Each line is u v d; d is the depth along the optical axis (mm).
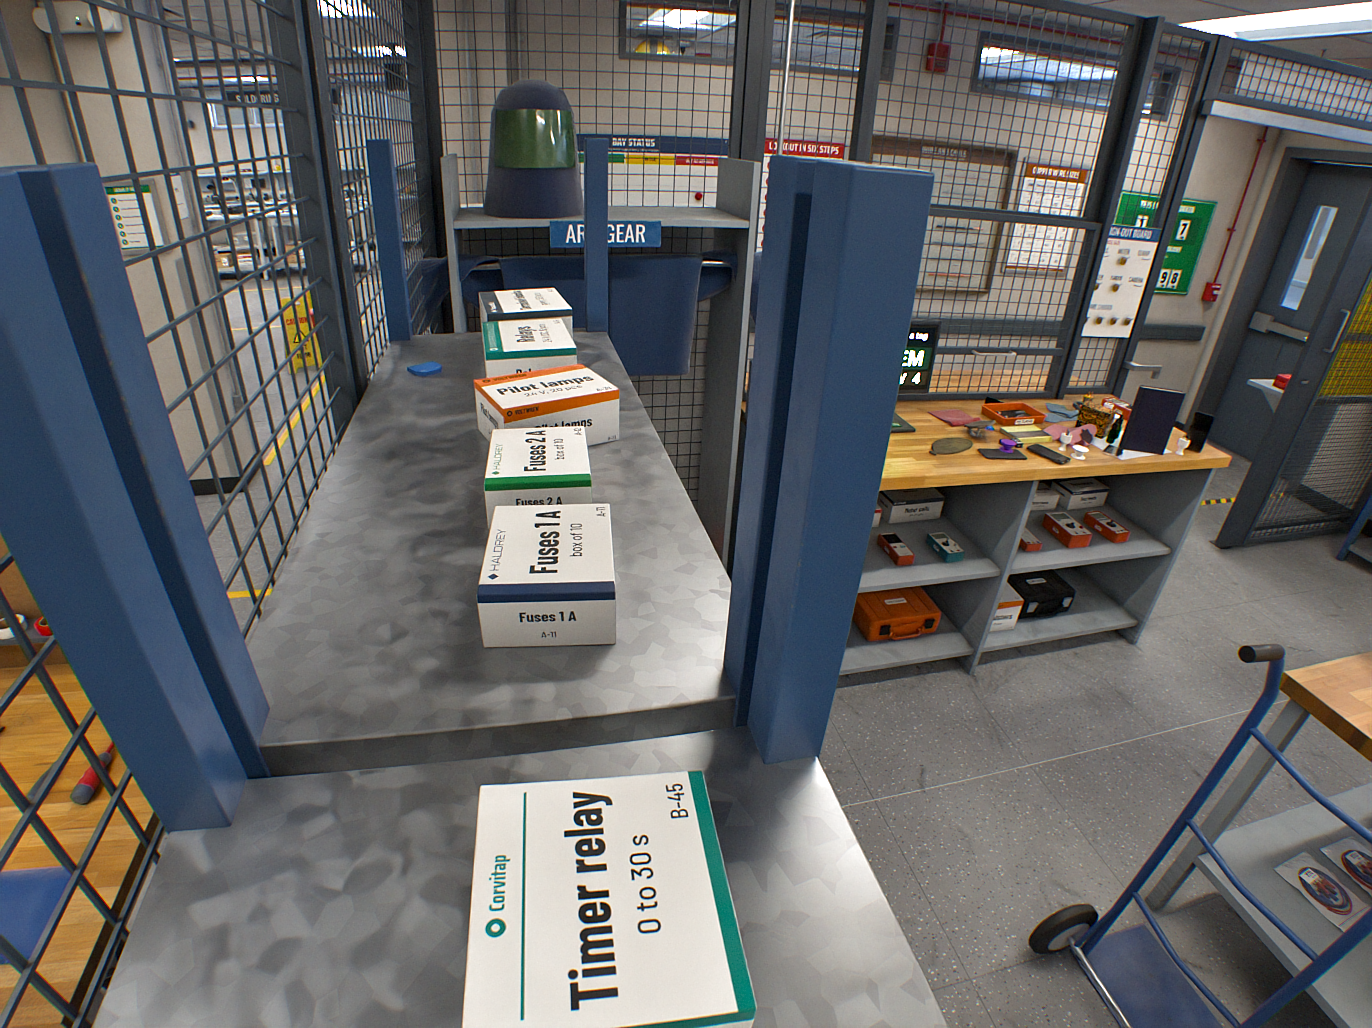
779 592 349
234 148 566
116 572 257
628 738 438
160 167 2911
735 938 243
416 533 593
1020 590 2836
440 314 2154
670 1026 218
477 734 410
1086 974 1654
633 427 811
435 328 2104
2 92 2690
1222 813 1595
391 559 557
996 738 2412
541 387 745
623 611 512
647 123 3401
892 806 2154
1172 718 2493
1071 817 2105
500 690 435
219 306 3554
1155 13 2996
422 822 346
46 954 805
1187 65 3765
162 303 3205
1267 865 1634
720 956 237
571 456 632
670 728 441
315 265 830
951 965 1694
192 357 3368
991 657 2806
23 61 2655
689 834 283
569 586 459
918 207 248
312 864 319
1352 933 1028
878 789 2214
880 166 243
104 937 846
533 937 240
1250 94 2384
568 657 465
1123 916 1800
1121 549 2634
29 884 874
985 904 1847
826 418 286
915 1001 275
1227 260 4540
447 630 483
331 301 856
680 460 2690
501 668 453
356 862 322
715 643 484
